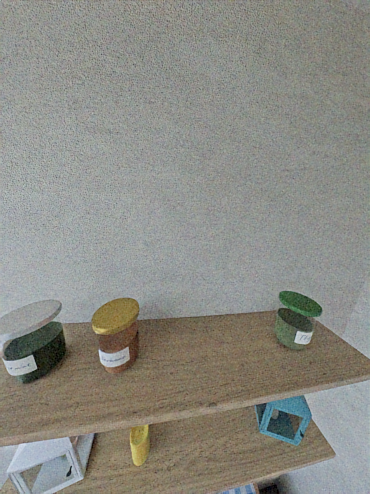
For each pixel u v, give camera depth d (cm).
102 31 23.2
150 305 38.5
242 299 42.8
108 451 34.0
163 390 22.9
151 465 32.3
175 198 32.4
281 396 23.5
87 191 29.3
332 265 45.0
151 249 34.6
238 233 37.0
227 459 33.7
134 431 32.5
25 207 28.2
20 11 21.1
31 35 22.0
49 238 30.4
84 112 25.7
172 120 28.3
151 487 29.5
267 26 26.4
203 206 33.8
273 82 29.1
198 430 38.5
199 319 40.1
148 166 29.8
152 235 33.7
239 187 33.9
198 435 37.5
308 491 66.5
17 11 21.0
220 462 33.3
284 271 42.5
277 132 31.9
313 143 33.8
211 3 24.3
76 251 32.0
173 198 32.3
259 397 22.6
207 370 26.5
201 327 37.2
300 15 26.7
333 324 53.0
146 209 32.0
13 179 26.7
